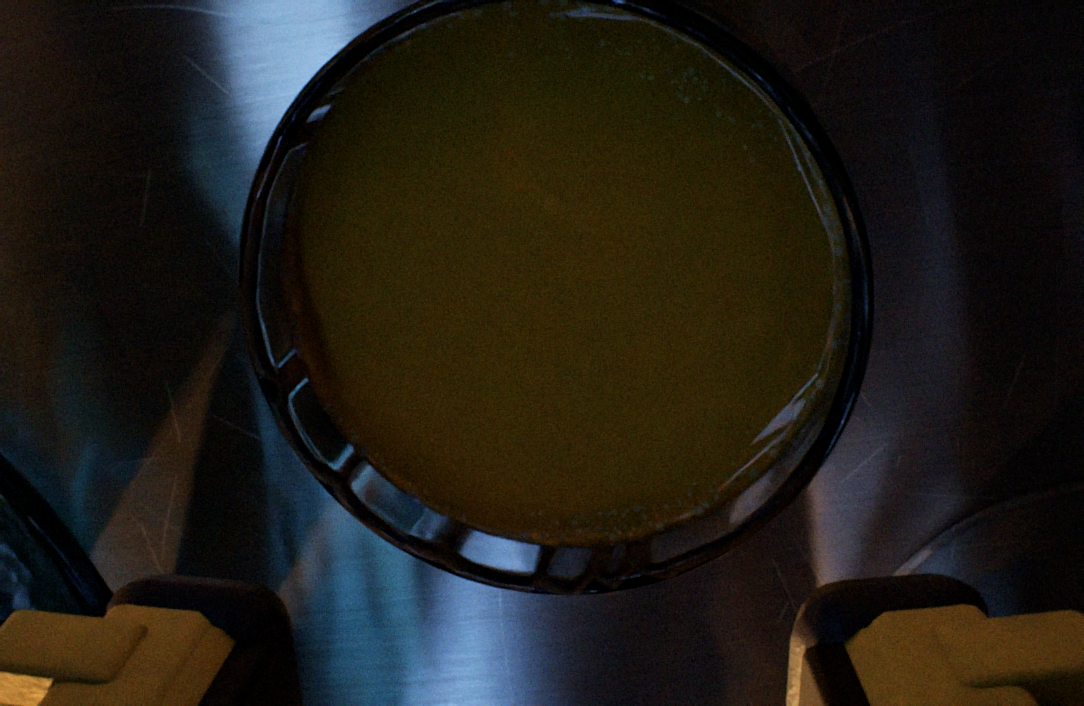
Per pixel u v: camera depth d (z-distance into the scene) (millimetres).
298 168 189
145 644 92
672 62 178
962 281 289
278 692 95
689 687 330
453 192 188
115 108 307
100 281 321
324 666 344
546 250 188
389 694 344
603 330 190
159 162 310
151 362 326
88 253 320
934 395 298
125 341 325
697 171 182
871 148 284
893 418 301
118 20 301
